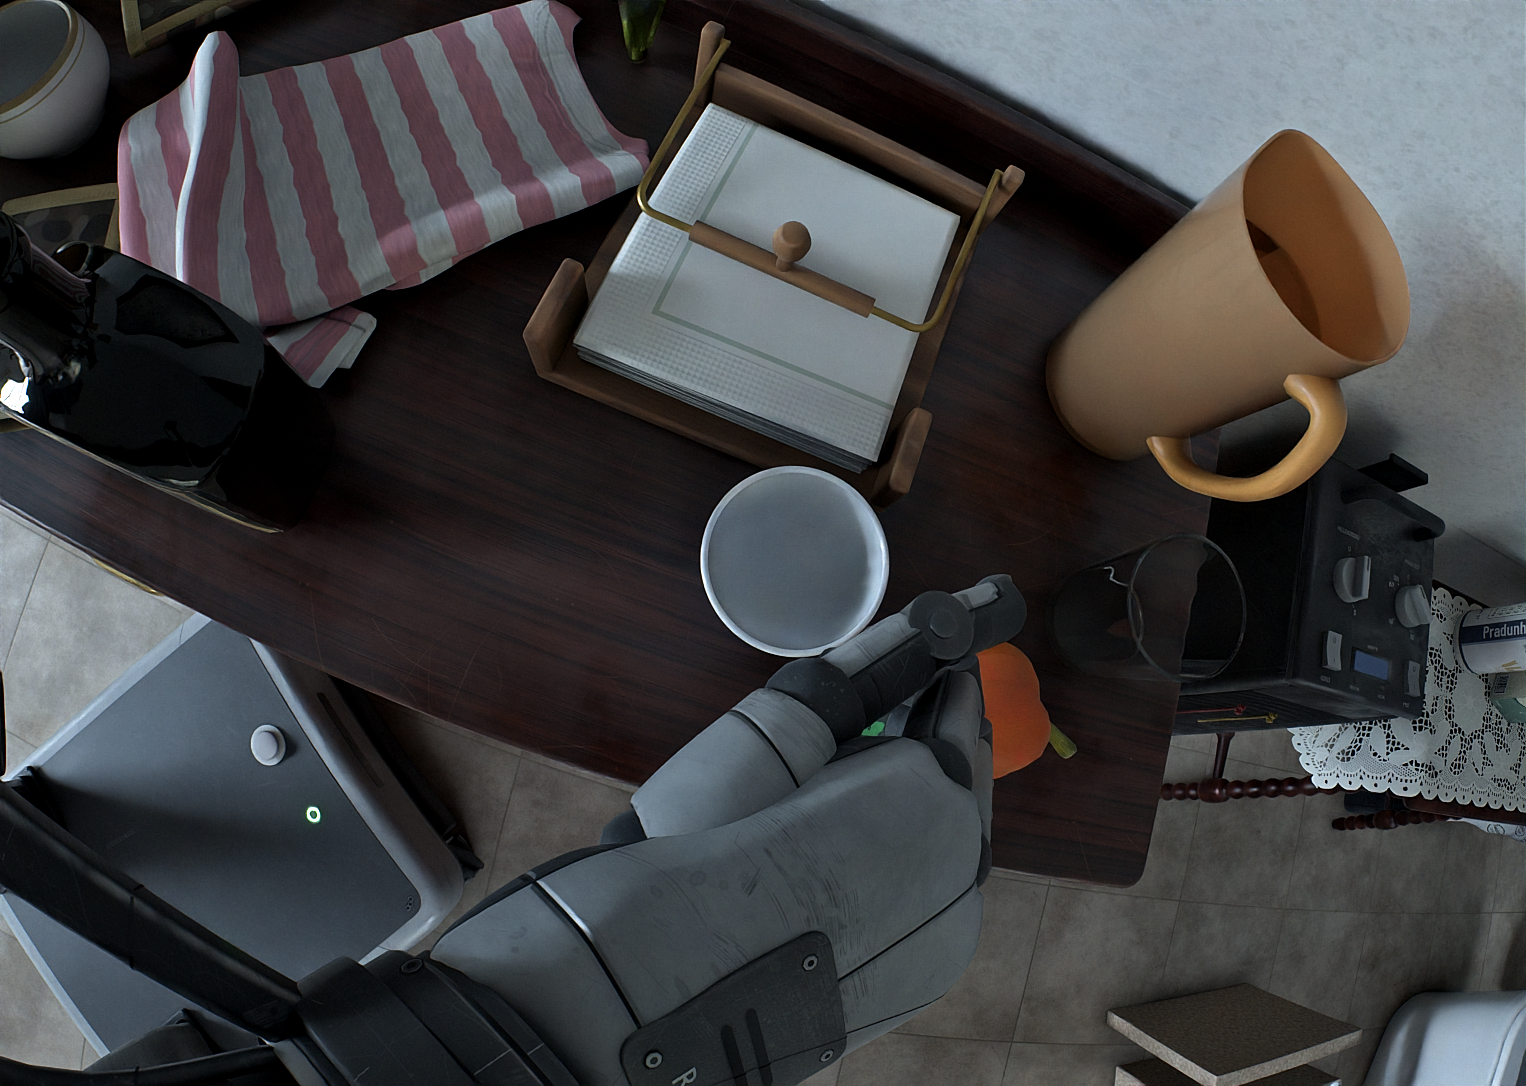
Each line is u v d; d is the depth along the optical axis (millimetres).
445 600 296
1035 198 502
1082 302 499
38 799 427
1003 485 442
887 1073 1061
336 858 616
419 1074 60
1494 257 478
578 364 337
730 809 117
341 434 285
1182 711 851
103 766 489
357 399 292
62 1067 453
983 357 455
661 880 101
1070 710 428
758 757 126
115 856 471
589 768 311
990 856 153
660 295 338
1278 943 1458
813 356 367
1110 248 522
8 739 538
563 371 333
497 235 318
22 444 194
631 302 331
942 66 450
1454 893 1744
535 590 317
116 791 491
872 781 132
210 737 571
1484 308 530
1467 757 881
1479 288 512
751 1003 100
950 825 137
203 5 248
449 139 322
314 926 581
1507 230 451
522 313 339
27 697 569
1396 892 1645
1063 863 404
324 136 286
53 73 178
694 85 379
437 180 311
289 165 271
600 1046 81
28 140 182
